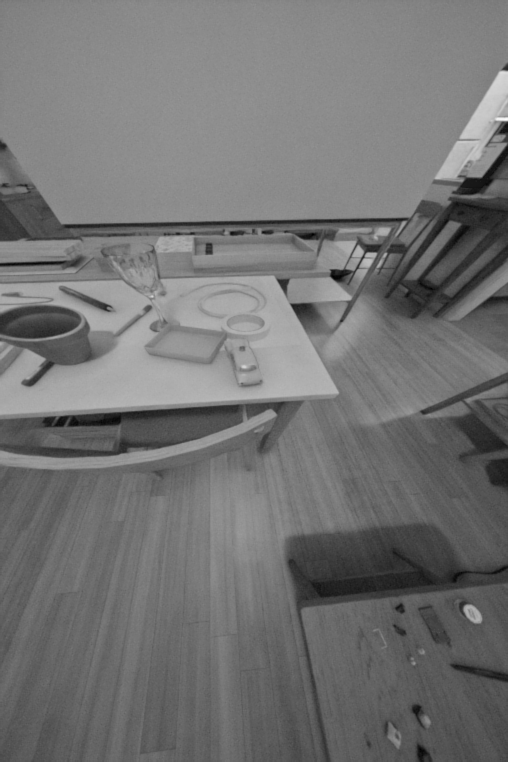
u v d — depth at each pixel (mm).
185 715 512
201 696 530
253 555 719
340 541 745
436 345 1527
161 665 563
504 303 1972
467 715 305
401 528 771
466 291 1551
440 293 1549
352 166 872
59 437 1024
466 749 287
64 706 520
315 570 692
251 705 521
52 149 758
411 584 579
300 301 1561
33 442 1006
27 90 647
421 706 310
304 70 659
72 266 704
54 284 610
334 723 301
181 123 731
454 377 1303
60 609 633
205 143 778
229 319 435
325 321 1753
